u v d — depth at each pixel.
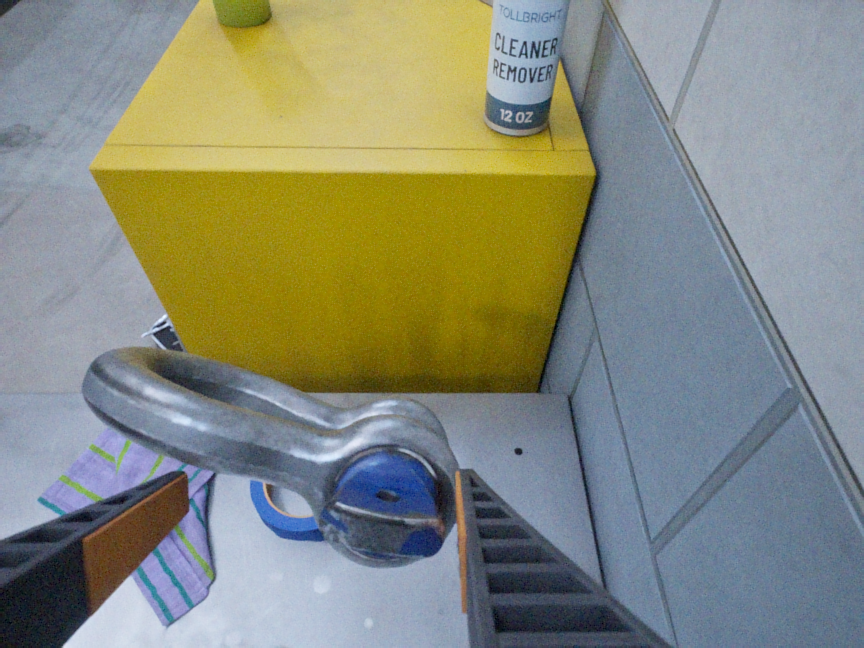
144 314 1.861
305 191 0.516
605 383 0.494
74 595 0.114
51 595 0.107
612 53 0.479
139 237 0.556
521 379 0.754
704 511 0.317
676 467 0.353
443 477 0.165
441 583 0.486
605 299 0.494
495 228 0.552
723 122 0.299
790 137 0.244
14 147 2.464
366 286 0.613
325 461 0.162
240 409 0.162
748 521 0.274
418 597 0.478
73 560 0.113
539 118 0.531
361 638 0.458
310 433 0.167
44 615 0.105
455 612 0.471
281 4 0.734
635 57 0.426
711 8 0.312
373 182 0.509
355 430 0.166
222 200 0.523
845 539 0.211
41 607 0.104
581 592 0.095
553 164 0.512
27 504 0.524
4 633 0.096
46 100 2.723
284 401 0.220
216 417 0.155
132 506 0.135
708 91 0.315
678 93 0.352
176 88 0.587
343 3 0.740
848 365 0.210
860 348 0.204
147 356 0.189
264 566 0.492
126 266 2.004
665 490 0.369
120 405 0.154
